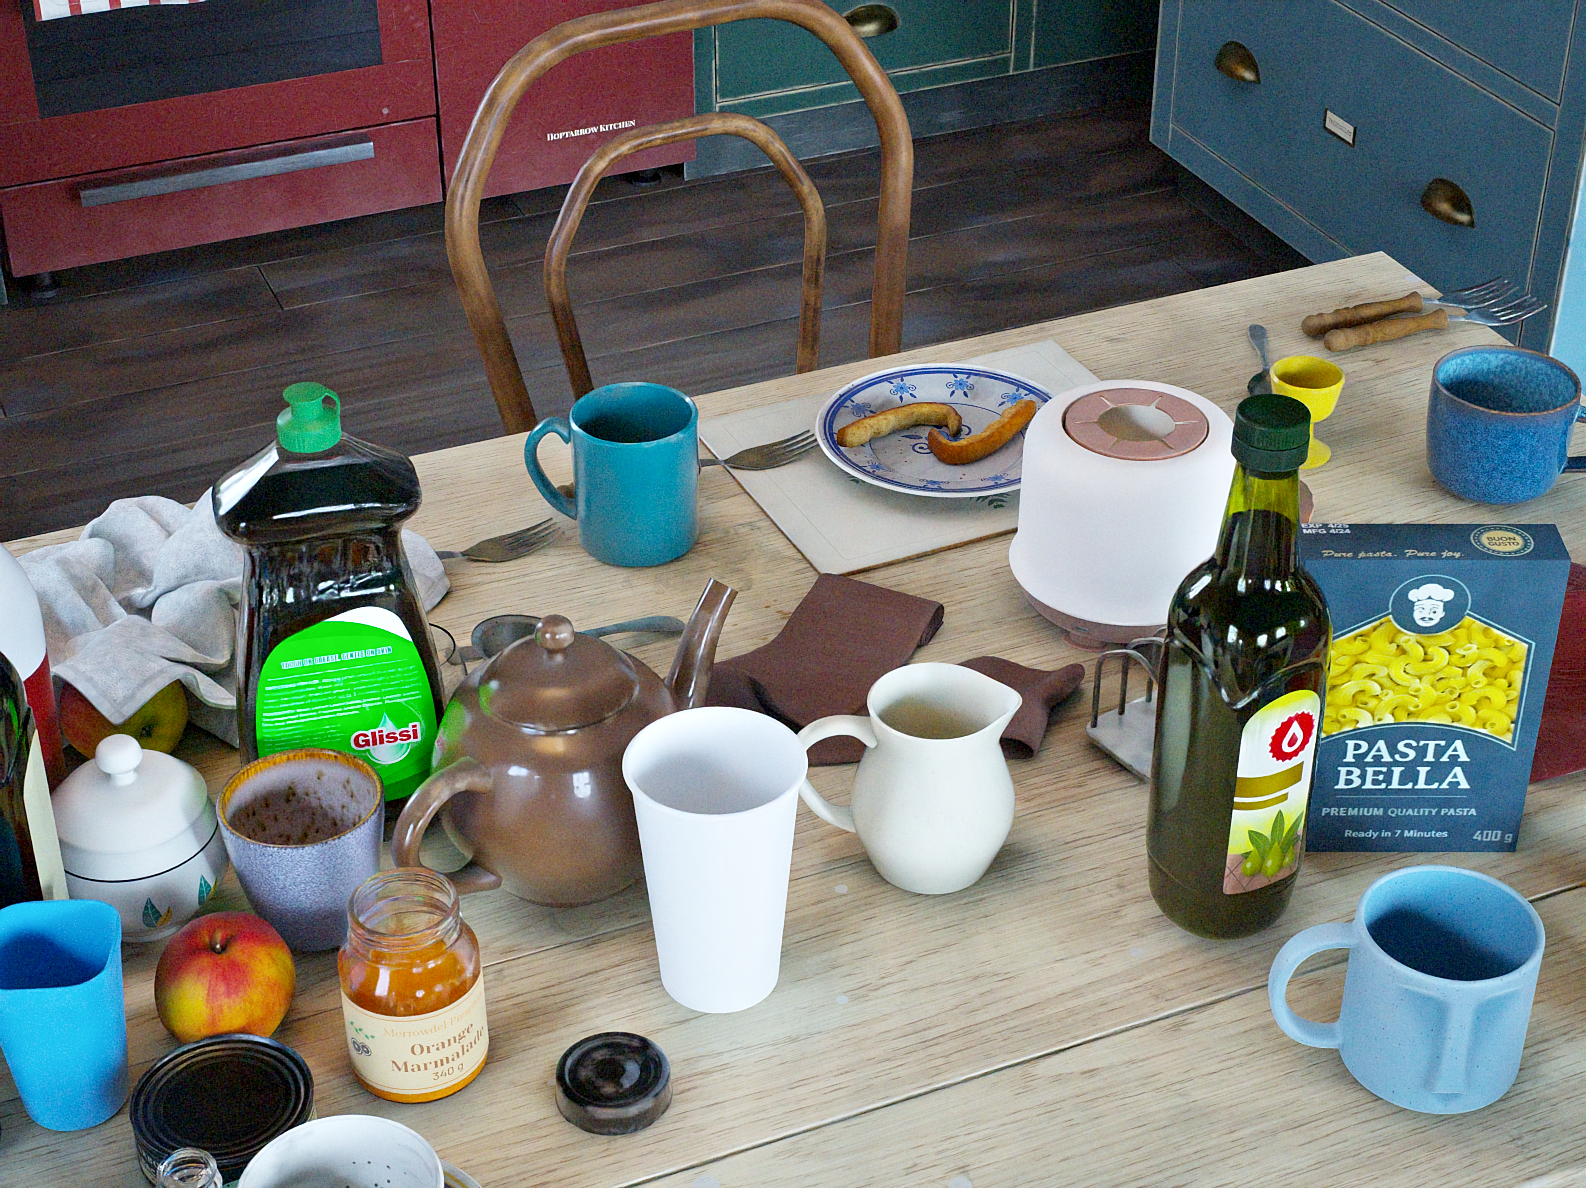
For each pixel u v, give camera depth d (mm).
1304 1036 1283
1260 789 1298
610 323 3577
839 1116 1267
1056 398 1595
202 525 1602
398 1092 1264
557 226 2143
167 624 1563
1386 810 1417
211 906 1396
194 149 3547
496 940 1373
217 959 1267
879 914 1390
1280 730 1281
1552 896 1403
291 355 3503
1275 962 1269
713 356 3499
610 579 1660
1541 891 1405
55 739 1380
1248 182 3656
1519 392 1762
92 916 1250
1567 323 3101
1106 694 1556
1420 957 1312
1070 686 1537
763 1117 1266
